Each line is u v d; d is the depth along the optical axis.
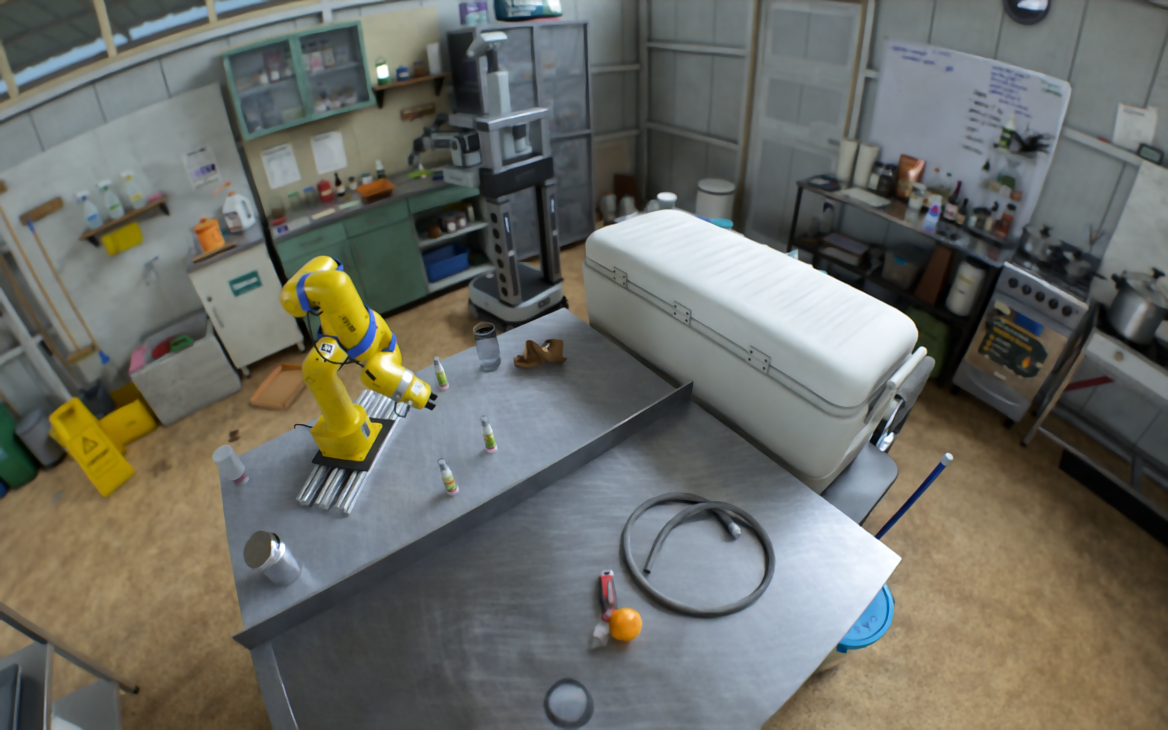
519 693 0.739
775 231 3.832
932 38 2.127
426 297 3.541
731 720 0.688
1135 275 1.680
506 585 0.907
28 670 0.827
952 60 2.063
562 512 1.044
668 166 4.460
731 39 3.249
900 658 1.452
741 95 3.447
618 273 1.407
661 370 1.441
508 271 2.743
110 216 2.090
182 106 2.099
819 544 0.946
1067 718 1.095
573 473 1.129
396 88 2.926
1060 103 1.683
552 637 0.823
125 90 1.842
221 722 1.252
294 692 0.703
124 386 2.410
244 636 0.731
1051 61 1.646
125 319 2.427
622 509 1.046
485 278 3.198
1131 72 1.324
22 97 1.402
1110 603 1.390
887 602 1.281
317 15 2.369
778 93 3.204
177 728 1.189
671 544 0.973
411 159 2.902
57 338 2.151
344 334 0.896
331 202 2.900
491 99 2.335
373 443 1.160
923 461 2.180
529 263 3.914
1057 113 1.721
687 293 1.218
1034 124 1.856
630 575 0.921
